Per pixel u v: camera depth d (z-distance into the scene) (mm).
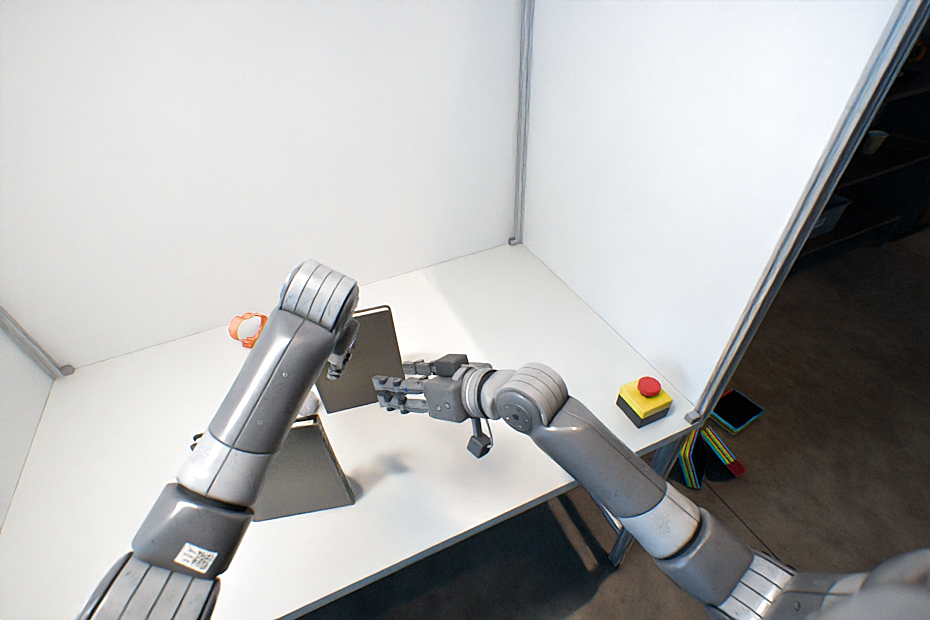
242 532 386
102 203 872
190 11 755
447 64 970
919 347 1958
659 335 902
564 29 884
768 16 541
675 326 852
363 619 1306
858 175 2004
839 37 484
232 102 857
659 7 674
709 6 604
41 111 757
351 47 879
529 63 1021
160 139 847
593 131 897
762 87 573
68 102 763
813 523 1433
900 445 1617
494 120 1092
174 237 963
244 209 986
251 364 412
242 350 1066
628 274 933
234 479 379
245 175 944
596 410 878
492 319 1097
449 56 962
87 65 745
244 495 385
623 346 1003
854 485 1517
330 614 1320
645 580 1339
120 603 315
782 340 2036
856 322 2095
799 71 529
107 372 1037
